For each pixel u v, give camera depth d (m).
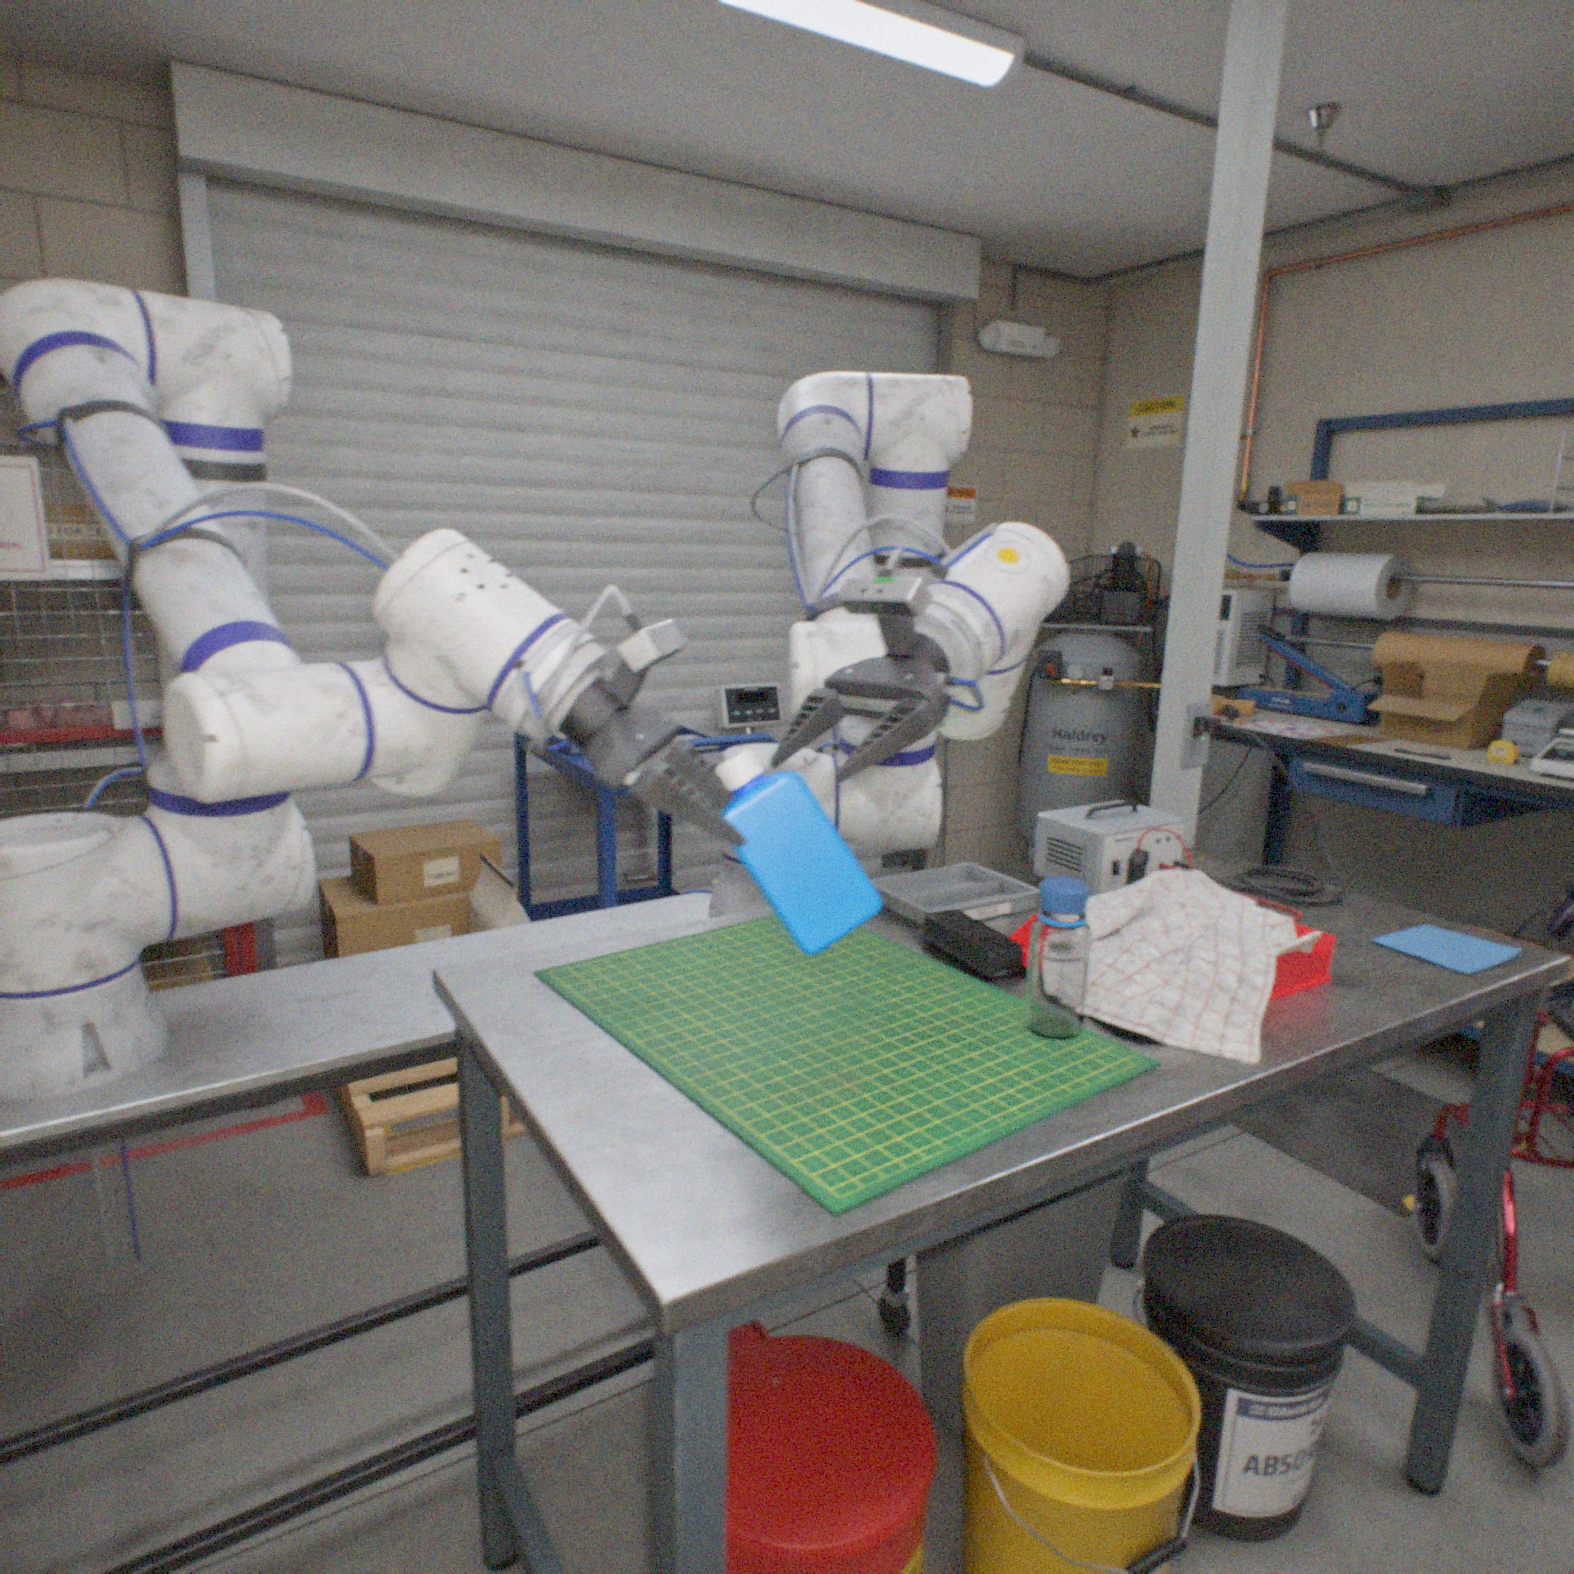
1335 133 2.821
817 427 1.407
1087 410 4.578
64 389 0.981
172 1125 1.203
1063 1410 1.574
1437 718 3.008
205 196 2.731
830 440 1.393
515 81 2.622
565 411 3.384
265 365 1.170
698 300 3.545
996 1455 1.332
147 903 1.236
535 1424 1.758
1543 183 3.135
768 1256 0.817
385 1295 2.047
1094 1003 1.254
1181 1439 1.410
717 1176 0.918
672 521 3.642
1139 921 1.448
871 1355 1.380
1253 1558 1.554
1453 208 3.349
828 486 1.312
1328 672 3.516
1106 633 4.231
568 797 3.616
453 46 2.441
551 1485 1.646
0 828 1.208
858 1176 0.918
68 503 2.787
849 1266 0.892
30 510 2.222
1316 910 1.641
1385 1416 1.816
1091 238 3.833
